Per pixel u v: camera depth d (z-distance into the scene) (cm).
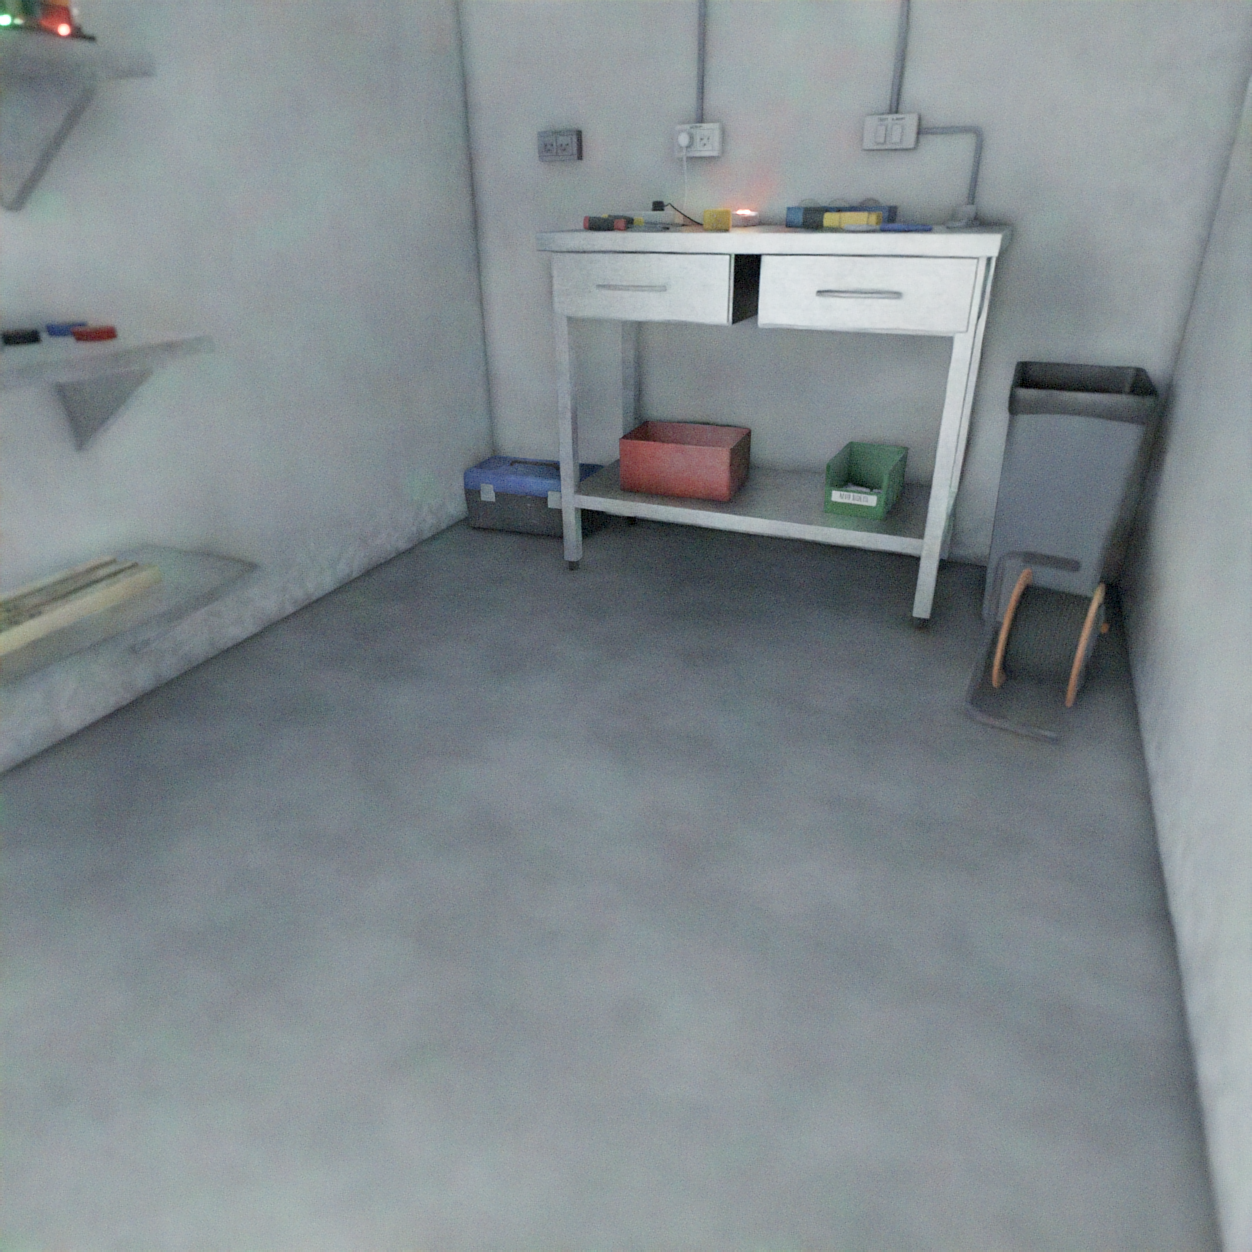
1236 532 124.4
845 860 132.4
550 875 130.2
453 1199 88.1
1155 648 164.0
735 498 221.9
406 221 228.5
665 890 127.1
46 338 142.6
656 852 134.5
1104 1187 88.5
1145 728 159.8
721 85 214.9
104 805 146.6
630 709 172.2
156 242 165.2
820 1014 107.6
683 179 227.6
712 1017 107.3
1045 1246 83.6
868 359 227.1
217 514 189.0
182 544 182.1
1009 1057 101.9
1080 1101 96.9
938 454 184.7
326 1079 100.3
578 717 169.8
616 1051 103.2
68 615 140.9
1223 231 173.2
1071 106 188.6
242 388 189.3
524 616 211.2
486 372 274.7
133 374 143.6
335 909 124.4
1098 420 176.9
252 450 194.7
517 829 139.8
